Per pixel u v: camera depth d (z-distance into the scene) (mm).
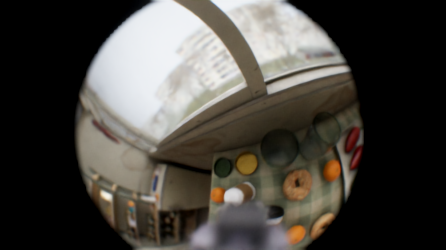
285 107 144
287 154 190
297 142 183
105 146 328
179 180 747
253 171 222
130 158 658
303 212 60
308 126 184
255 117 182
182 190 720
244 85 142
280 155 204
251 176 228
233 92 152
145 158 867
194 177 929
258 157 248
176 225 543
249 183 205
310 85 85
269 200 152
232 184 249
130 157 662
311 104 115
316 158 116
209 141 303
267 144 250
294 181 127
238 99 162
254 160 250
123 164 530
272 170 198
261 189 186
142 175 728
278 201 134
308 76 87
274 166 200
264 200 160
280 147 216
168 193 577
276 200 139
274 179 179
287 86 121
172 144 385
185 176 831
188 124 245
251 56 87
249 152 271
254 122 198
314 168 109
